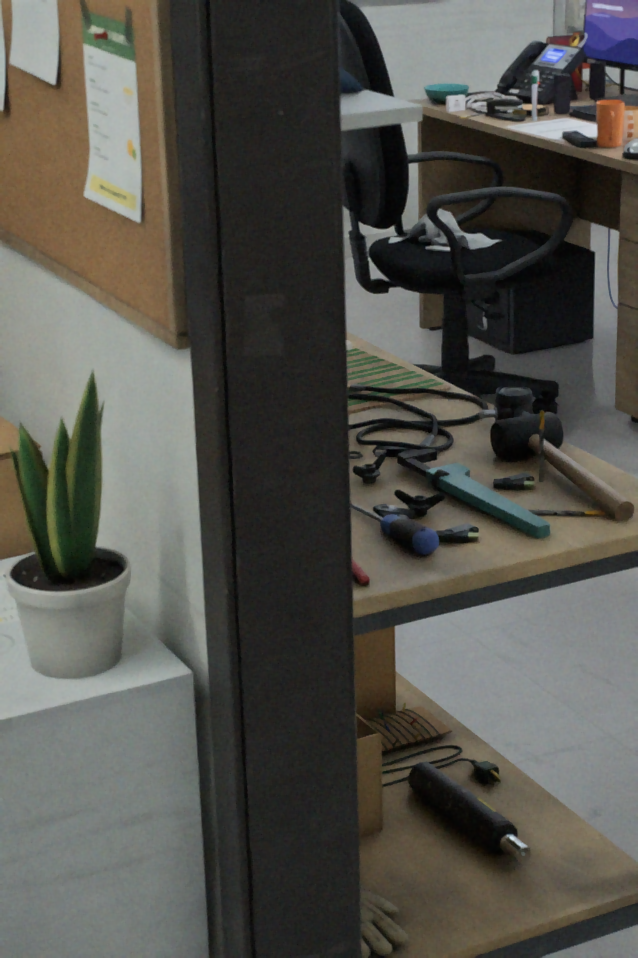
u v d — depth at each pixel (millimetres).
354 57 4785
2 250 2508
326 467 1973
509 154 6108
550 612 4118
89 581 2074
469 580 2316
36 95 2229
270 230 1861
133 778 2089
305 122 1843
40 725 2016
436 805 2844
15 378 2564
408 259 5080
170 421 2065
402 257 5102
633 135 5203
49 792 2046
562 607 4140
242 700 2019
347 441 1982
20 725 2004
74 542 2045
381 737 3057
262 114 1820
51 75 2147
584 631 4023
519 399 2781
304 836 2105
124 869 2120
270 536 1967
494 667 3876
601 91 5807
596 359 5836
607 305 6406
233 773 2050
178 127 1856
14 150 2343
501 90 5834
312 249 1888
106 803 2083
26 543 2404
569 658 3905
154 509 2163
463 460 2686
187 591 2115
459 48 7088
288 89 1824
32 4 2180
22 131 2301
